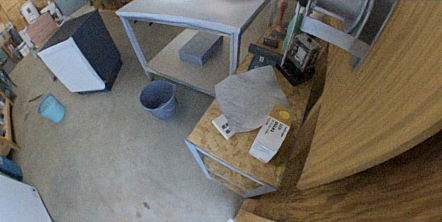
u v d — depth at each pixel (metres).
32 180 1.057
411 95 0.077
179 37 1.763
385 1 0.126
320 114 0.349
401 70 0.096
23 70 2.414
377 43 0.156
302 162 0.612
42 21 1.088
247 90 0.596
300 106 0.553
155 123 1.446
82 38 1.144
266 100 0.570
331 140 0.228
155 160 1.262
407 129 0.074
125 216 1.005
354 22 0.179
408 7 0.079
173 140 1.354
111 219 0.980
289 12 2.584
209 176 1.039
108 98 1.634
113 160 1.256
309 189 0.413
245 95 0.585
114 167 1.222
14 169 0.959
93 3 3.015
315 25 0.210
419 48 0.068
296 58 0.580
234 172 0.756
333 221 0.221
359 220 0.159
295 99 0.570
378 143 0.108
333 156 0.196
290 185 0.605
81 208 0.996
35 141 1.335
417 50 0.071
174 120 1.457
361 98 0.175
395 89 0.102
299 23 0.588
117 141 1.355
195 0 0.945
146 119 1.472
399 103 0.092
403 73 0.092
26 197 0.743
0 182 0.515
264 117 0.534
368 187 0.181
